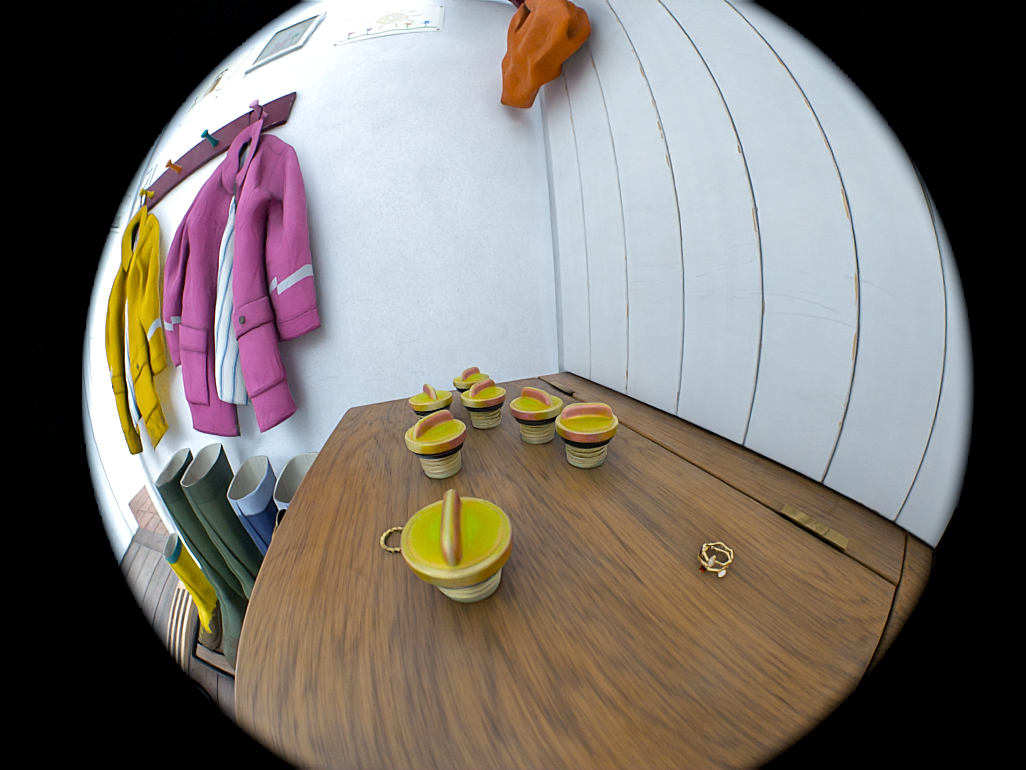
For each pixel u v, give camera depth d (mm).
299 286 307
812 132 55
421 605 101
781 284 147
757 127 100
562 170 394
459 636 87
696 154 173
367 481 206
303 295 316
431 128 358
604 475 206
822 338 122
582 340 457
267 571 93
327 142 286
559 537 148
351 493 188
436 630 89
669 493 174
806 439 143
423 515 119
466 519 114
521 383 477
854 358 97
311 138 266
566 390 409
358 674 56
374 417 353
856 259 77
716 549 115
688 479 185
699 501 159
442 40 257
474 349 514
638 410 327
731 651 56
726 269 195
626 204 289
